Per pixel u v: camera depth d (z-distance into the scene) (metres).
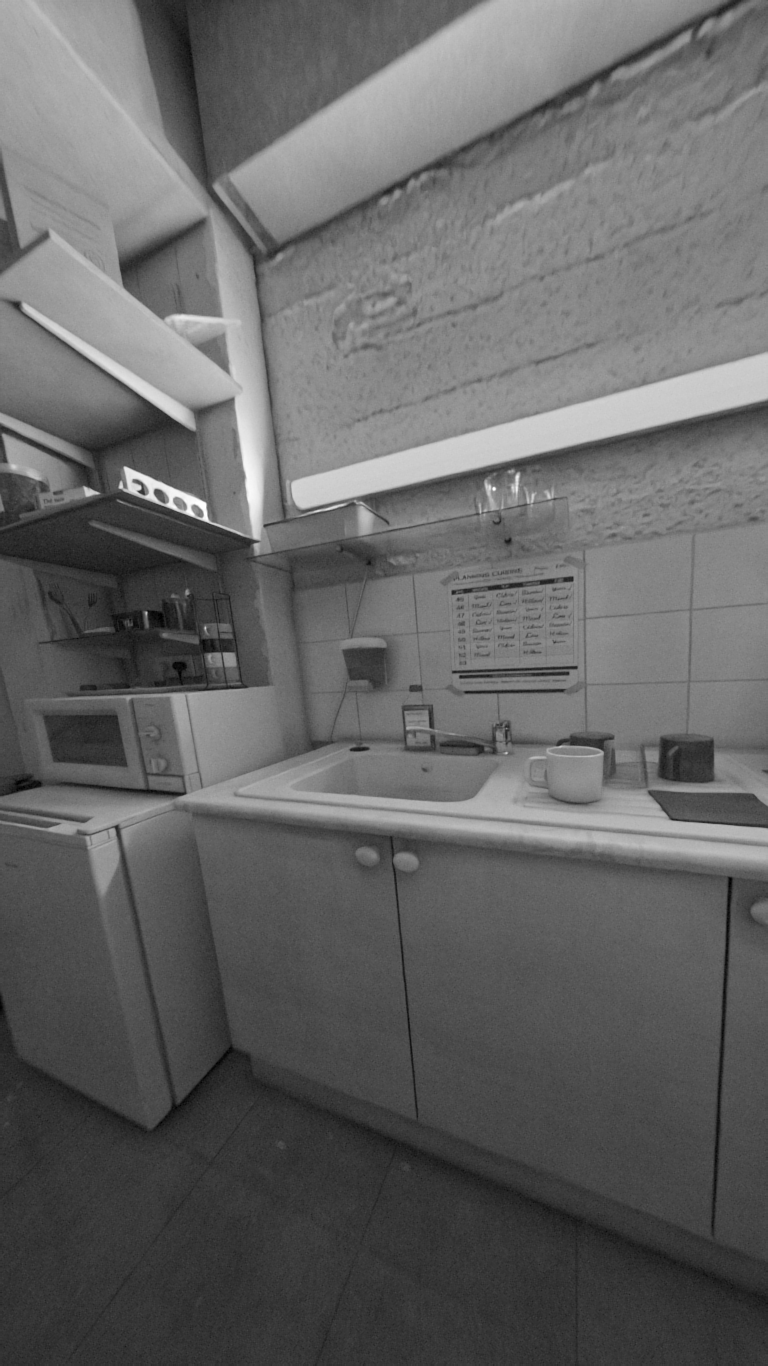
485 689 1.094
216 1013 0.952
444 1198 0.702
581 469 0.938
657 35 0.757
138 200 0.962
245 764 1.011
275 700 1.115
